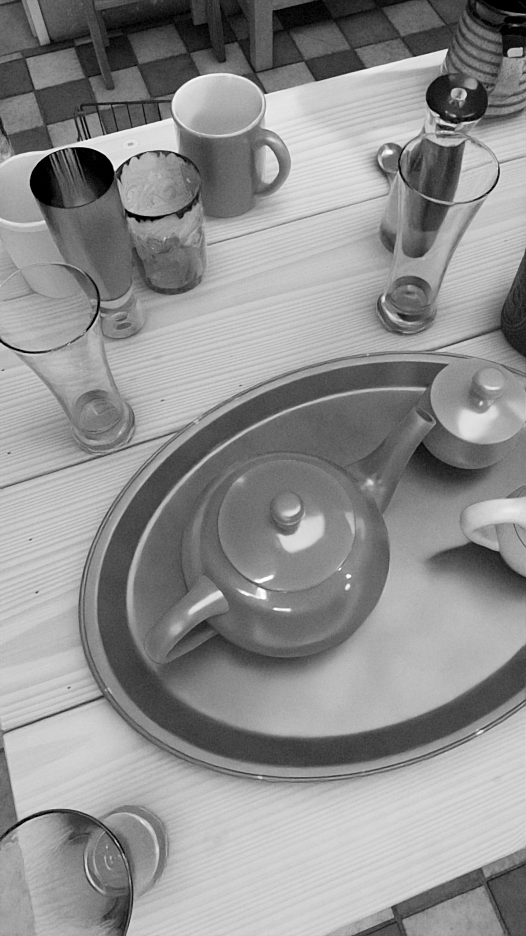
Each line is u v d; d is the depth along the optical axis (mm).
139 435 532
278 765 414
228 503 386
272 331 572
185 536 418
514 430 458
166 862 407
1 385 553
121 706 429
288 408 537
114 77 1888
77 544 494
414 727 433
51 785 427
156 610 471
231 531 377
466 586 476
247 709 443
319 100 694
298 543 368
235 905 398
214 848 411
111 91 1864
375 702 444
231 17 1997
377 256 605
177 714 436
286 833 414
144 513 496
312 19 1988
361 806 419
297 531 370
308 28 1970
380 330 571
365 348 564
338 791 423
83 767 431
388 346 564
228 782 426
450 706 441
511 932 1033
